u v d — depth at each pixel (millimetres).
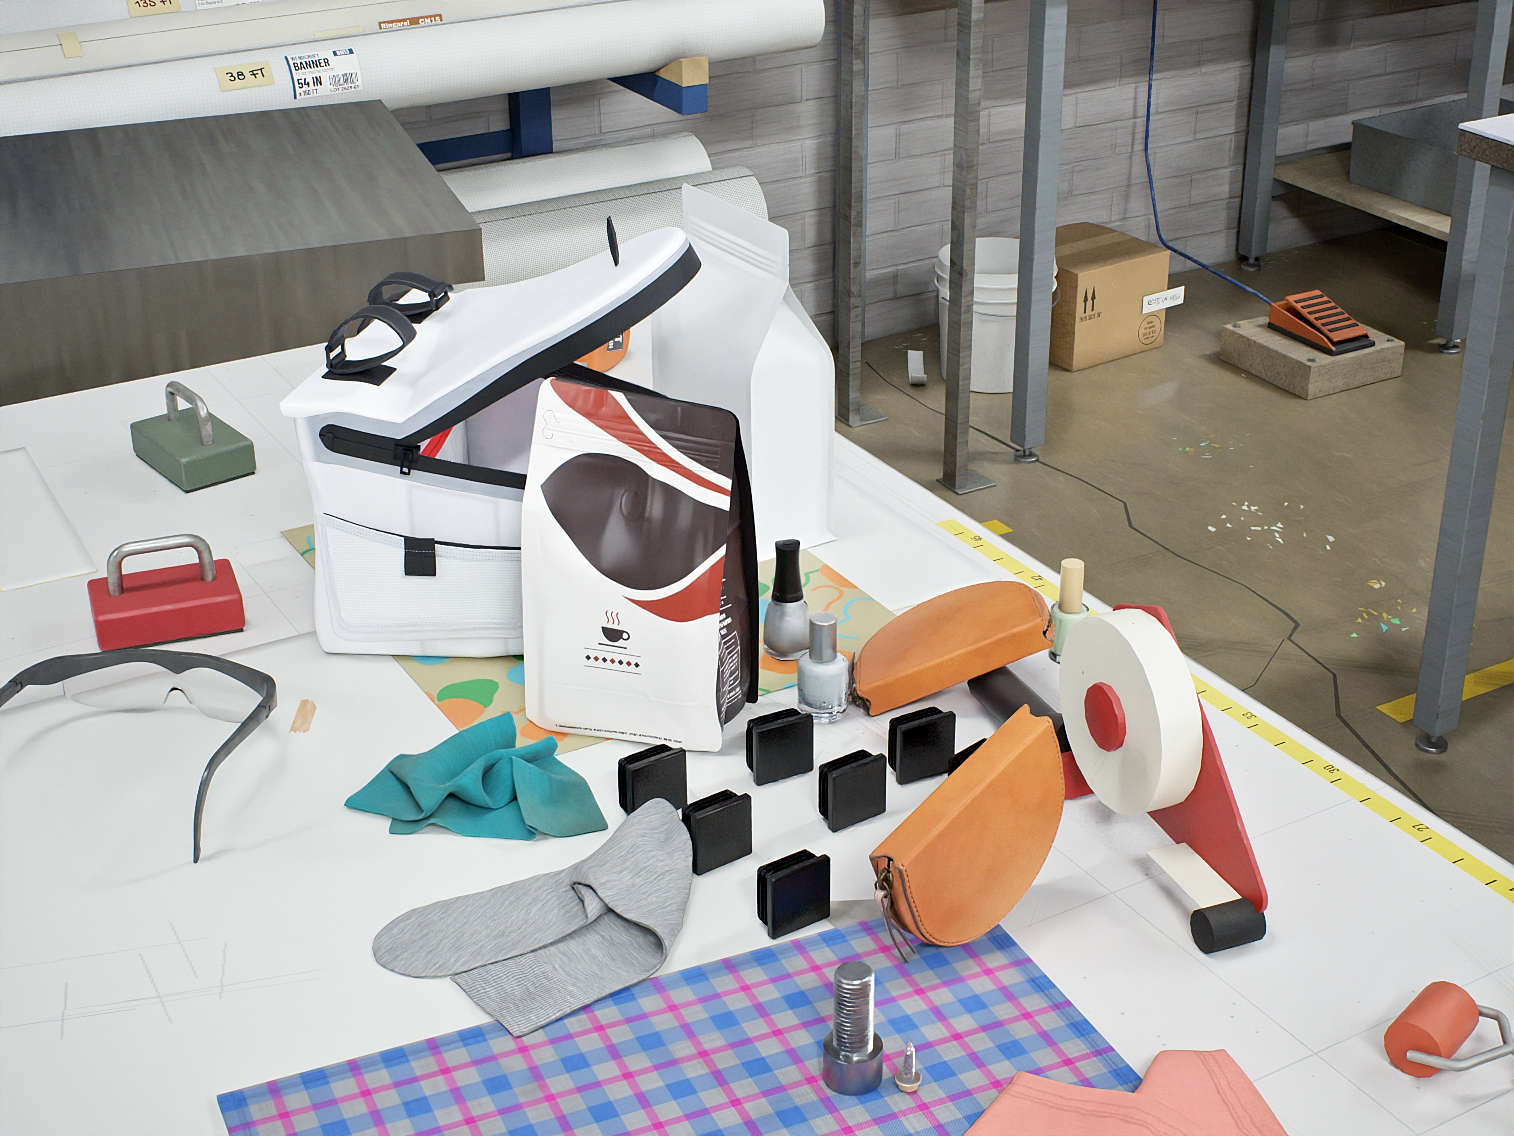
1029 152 3673
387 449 1441
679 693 1376
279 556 1657
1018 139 4453
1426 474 3858
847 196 3888
